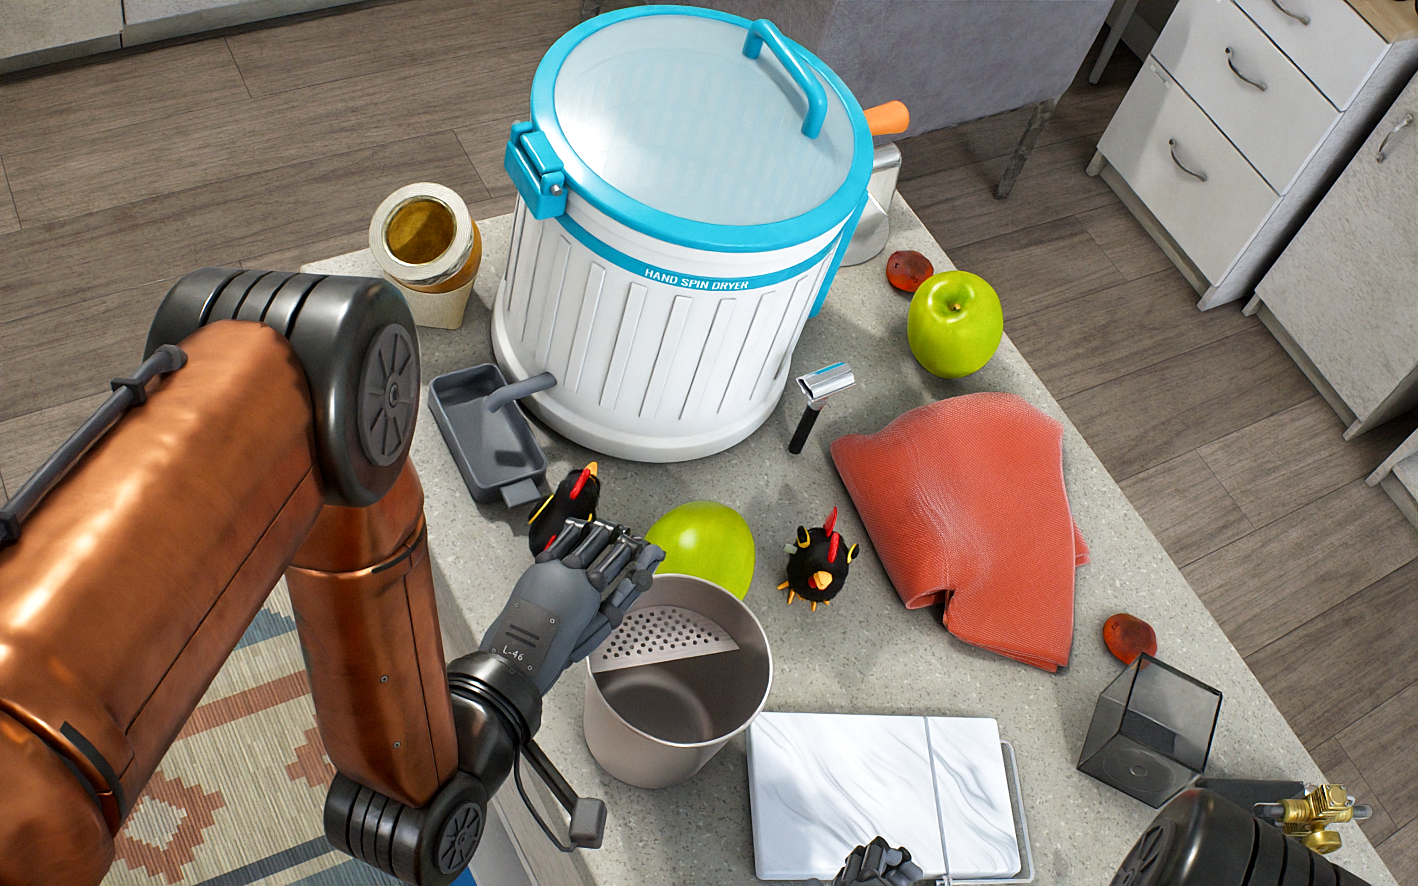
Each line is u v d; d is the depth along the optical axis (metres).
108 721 0.384
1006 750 1.109
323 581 0.631
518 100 2.744
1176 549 2.457
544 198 0.984
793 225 0.997
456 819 0.742
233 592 0.468
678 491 1.184
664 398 1.124
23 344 2.173
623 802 1.015
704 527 1.059
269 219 2.433
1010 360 1.357
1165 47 2.685
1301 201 2.623
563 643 0.834
